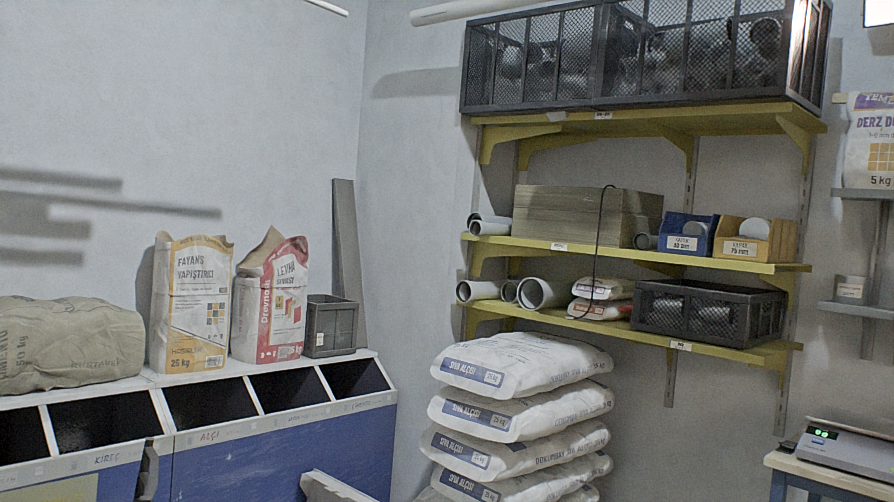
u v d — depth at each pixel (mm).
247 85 2637
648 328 2178
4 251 2071
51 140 2139
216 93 2543
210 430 2175
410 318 2836
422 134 2804
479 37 2559
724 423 2431
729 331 2012
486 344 2244
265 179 2739
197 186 2522
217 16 2516
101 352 2061
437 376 2182
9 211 2071
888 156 1977
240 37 2595
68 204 2194
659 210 2496
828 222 2214
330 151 2973
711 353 2020
